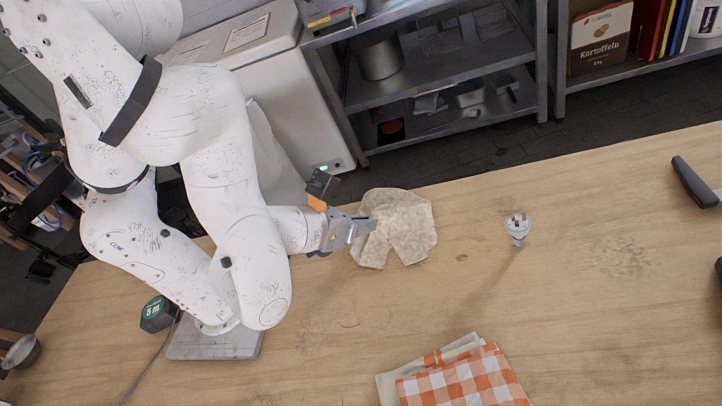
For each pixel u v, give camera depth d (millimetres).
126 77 312
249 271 442
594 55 1674
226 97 385
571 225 611
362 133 2165
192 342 705
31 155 2435
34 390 791
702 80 1733
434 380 515
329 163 2098
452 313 583
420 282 639
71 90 326
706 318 465
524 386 486
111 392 716
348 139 2092
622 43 1637
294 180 1826
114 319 851
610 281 533
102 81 313
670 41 1578
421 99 2102
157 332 777
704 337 454
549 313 534
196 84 354
